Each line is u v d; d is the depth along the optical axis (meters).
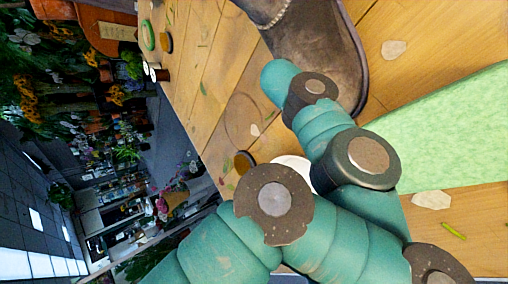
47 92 2.964
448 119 0.127
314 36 0.178
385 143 0.057
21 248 3.431
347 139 0.056
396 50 0.193
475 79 0.114
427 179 0.144
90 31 1.860
